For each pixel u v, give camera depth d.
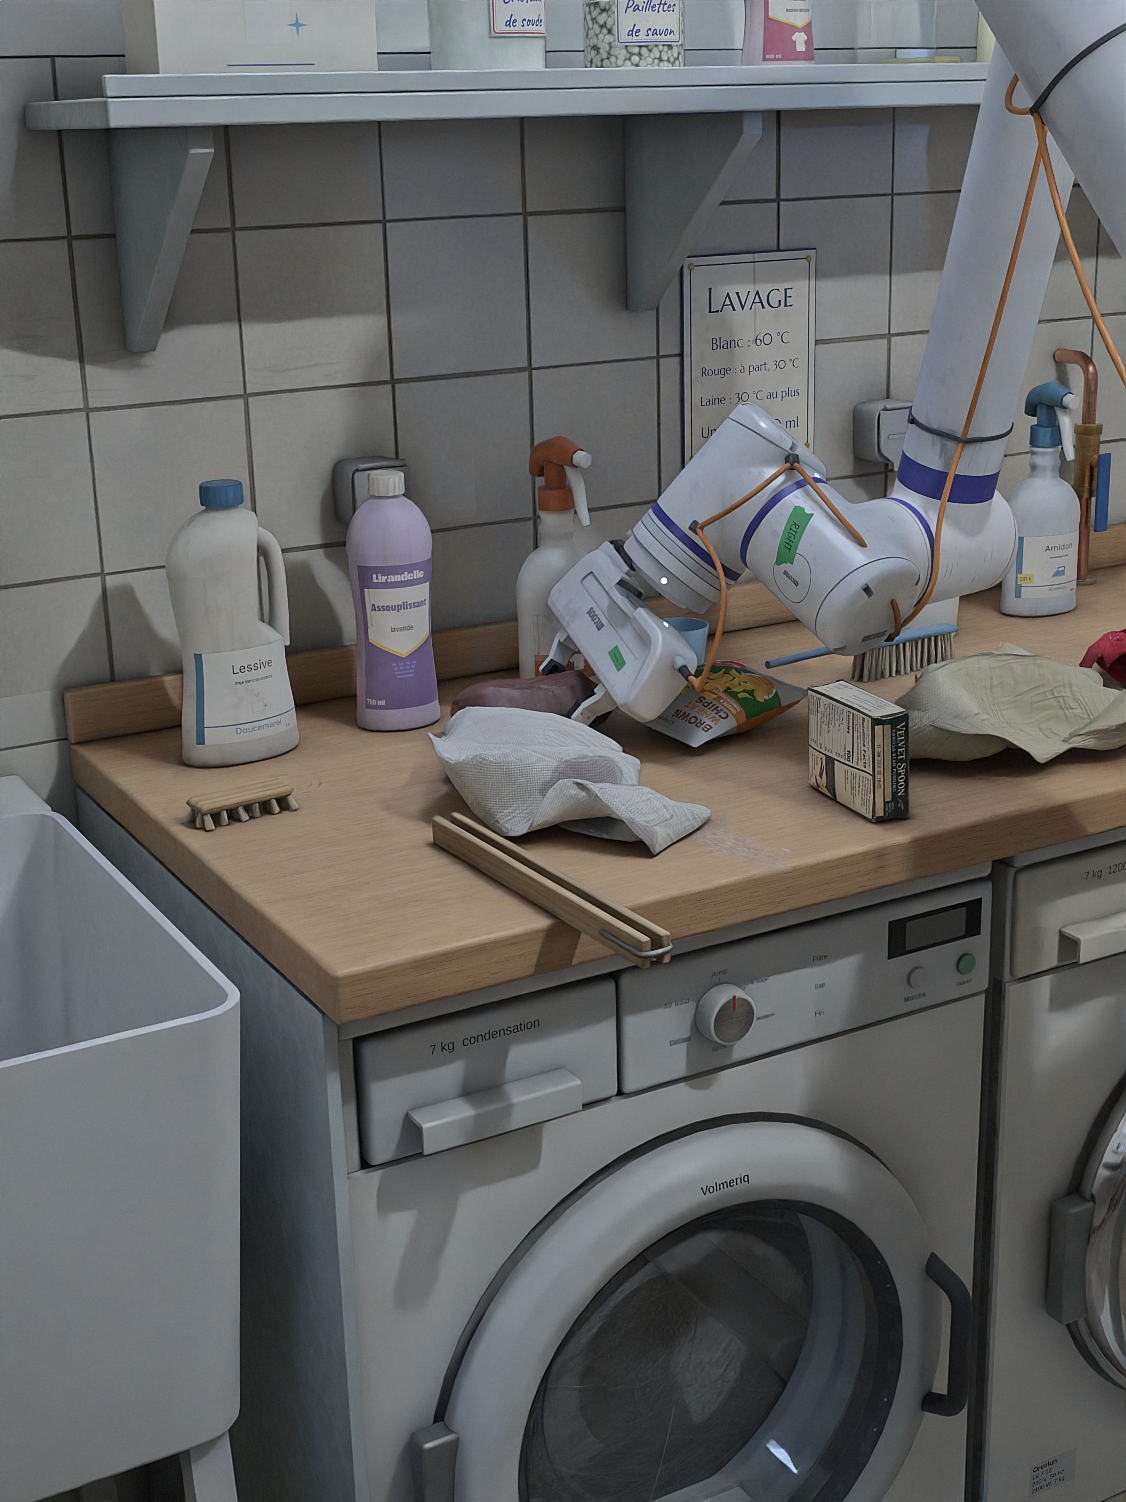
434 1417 1.538
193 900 1.594
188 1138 1.349
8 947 1.748
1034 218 1.606
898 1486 1.820
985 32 2.015
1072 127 1.360
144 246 1.700
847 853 1.536
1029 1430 1.892
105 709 1.854
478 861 1.510
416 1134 1.454
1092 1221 1.815
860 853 1.542
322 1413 1.529
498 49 1.719
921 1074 1.700
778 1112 1.630
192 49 1.597
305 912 1.443
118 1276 1.355
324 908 1.449
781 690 1.822
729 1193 1.567
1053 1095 1.789
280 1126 1.498
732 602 2.175
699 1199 1.552
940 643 2.025
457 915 1.430
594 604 1.819
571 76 1.685
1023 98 1.565
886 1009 1.654
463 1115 1.439
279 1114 1.495
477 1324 1.543
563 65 1.936
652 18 1.784
